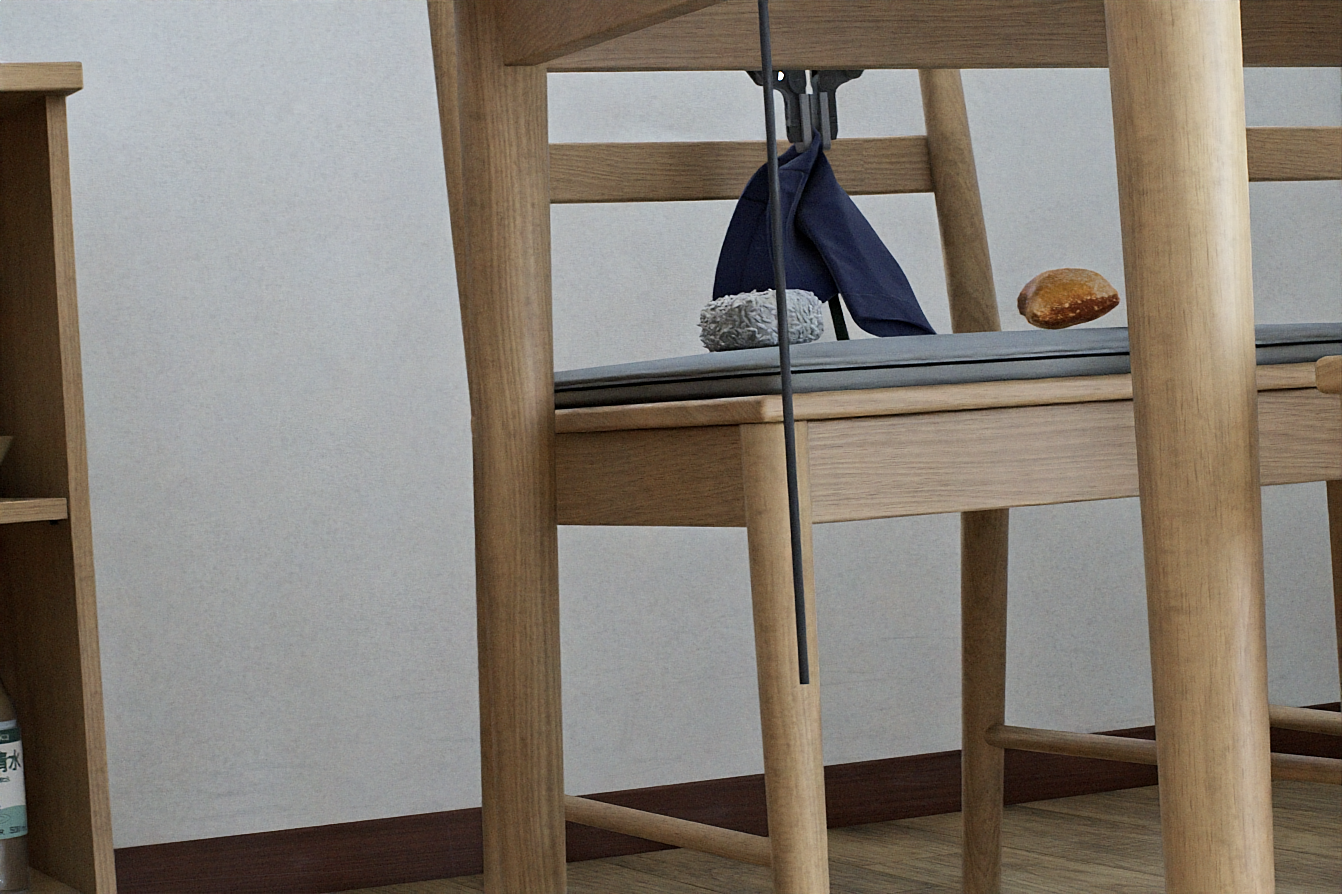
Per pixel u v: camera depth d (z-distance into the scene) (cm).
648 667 287.8
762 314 177.7
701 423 164.3
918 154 214.2
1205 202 110.5
